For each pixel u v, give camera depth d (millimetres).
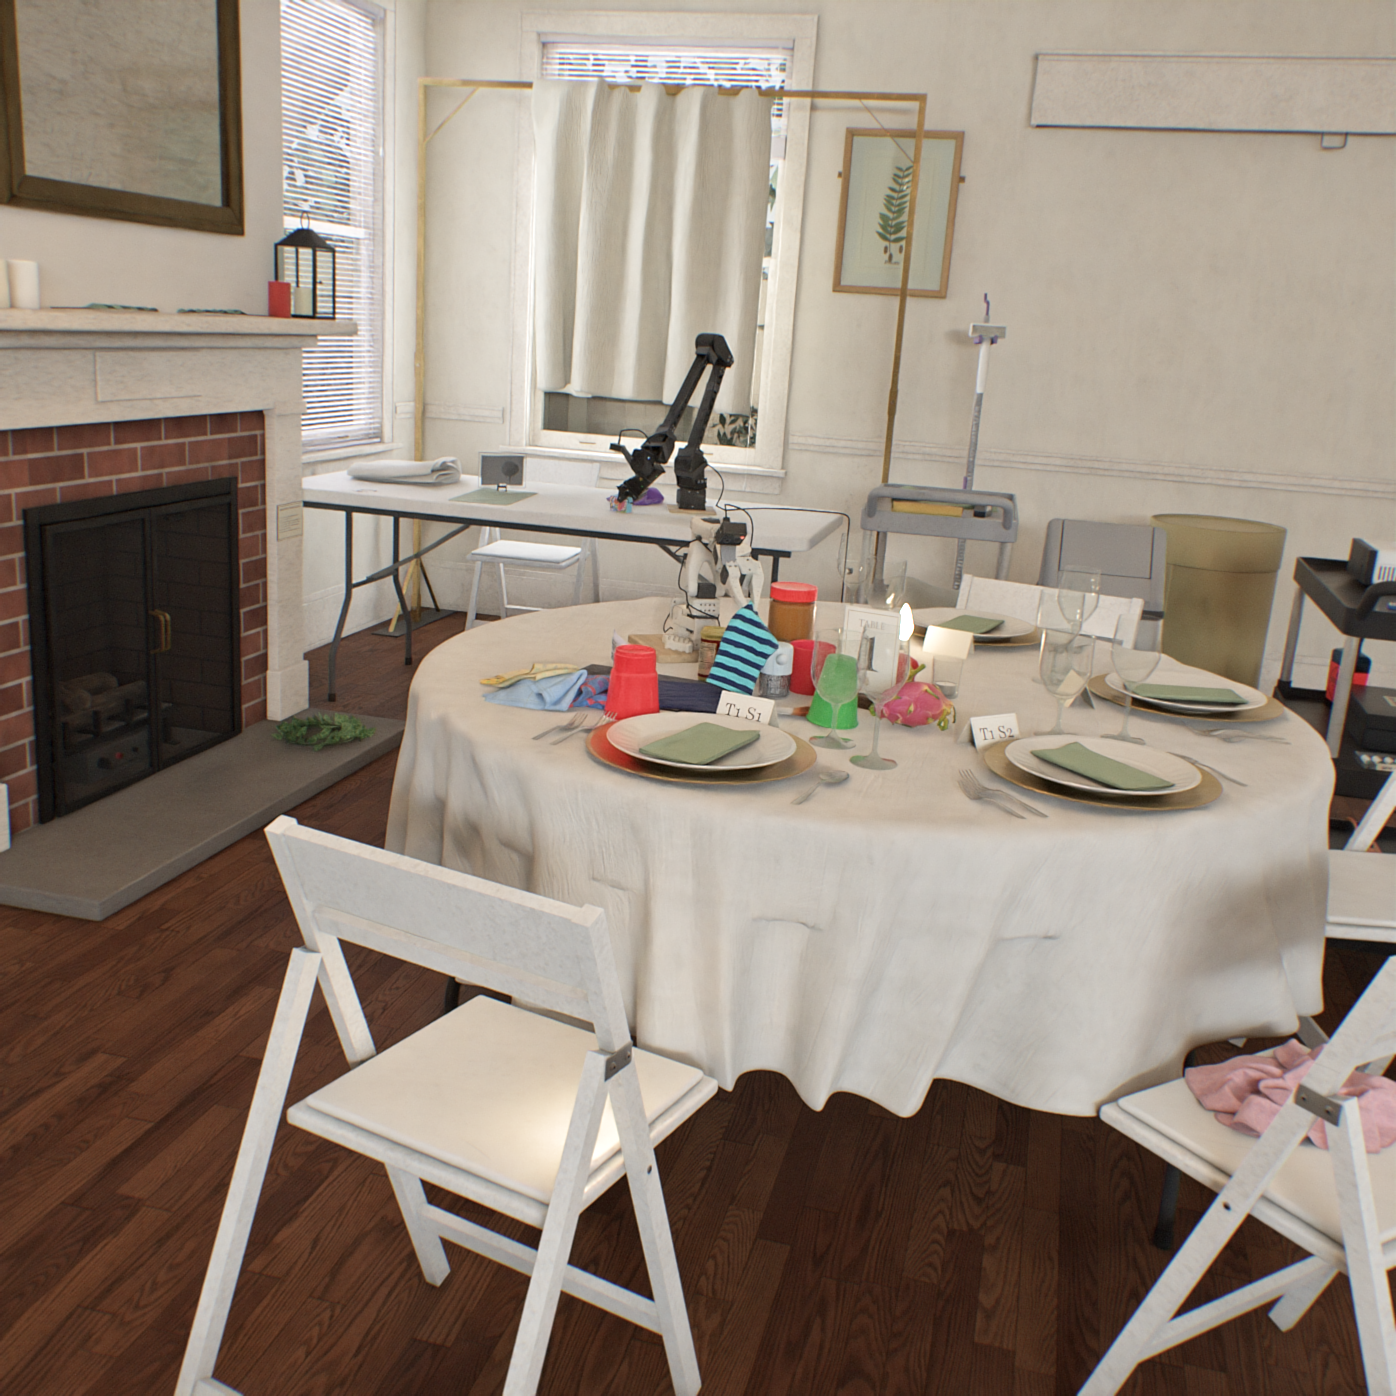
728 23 5784
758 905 1883
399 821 2482
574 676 2311
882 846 1825
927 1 5599
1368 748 3339
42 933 3140
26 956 3031
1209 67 5312
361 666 5554
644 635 2783
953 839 1831
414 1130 1681
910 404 5961
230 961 3064
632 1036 2857
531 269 6226
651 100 5541
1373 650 5739
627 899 1985
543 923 1494
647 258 5685
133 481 3810
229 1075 2624
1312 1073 1570
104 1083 2574
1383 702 3438
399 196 6046
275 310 4187
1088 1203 2411
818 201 5867
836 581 6208
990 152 5666
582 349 5788
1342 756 3273
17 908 3255
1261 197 5470
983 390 5474
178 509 3971
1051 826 1873
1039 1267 2237
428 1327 2019
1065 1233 2326
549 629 2849
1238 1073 1882
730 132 5529
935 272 5807
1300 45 5327
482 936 1562
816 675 2464
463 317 6351
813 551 6203
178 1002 2877
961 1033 1945
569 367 5934
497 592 6599
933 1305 2133
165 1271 2100
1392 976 1482
